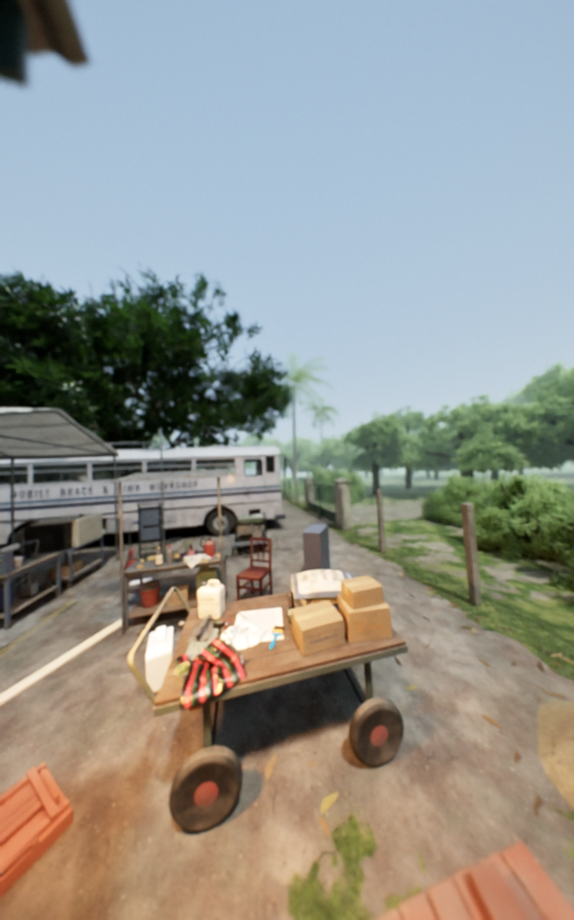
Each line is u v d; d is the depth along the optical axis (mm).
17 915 1002
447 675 2037
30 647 2670
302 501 14921
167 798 1345
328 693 1930
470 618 2772
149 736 1676
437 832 1169
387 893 1009
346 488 7256
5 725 1807
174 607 3058
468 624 2671
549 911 744
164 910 996
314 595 1806
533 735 1560
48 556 3753
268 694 1948
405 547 5370
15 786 1355
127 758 1550
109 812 1301
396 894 1005
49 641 2756
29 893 1055
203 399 10964
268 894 1021
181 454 7109
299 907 982
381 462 14908
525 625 2608
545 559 4300
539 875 810
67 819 1249
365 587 1591
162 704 1181
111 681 2156
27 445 4637
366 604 1560
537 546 4236
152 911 995
